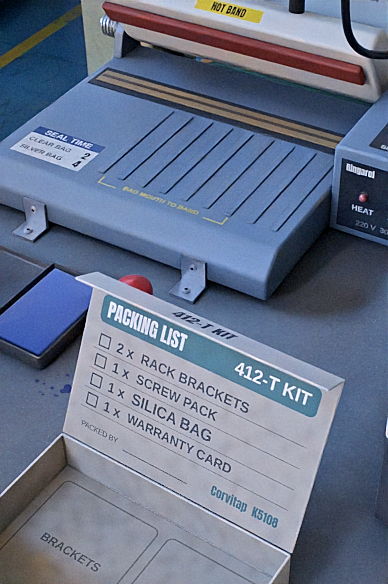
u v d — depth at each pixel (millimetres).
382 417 830
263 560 711
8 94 2939
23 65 3069
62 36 3207
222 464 707
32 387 864
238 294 949
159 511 756
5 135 2772
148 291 848
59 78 3004
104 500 770
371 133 961
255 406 686
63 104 1114
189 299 941
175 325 709
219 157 1028
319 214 977
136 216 970
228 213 954
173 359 715
